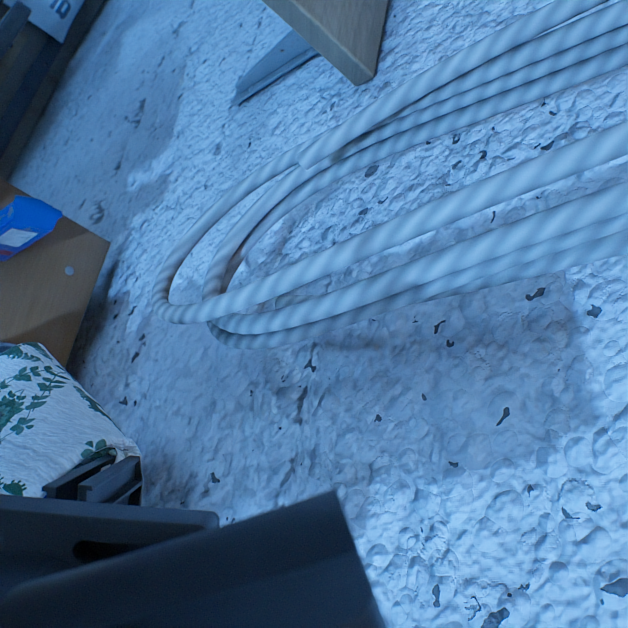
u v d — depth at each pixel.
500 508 0.260
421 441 0.305
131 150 0.855
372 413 0.333
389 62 0.481
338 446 0.339
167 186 0.691
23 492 0.254
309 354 0.402
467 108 0.321
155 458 0.459
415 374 0.326
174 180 0.683
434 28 0.464
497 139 0.356
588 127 0.318
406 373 0.330
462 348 0.313
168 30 1.015
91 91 1.213
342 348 0.376
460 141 0.383
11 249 0.542
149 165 0.765
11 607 0.095
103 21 1.588
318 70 0.570
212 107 0.706
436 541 0.273
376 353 0.352
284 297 0.357
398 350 0.340
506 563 0.247
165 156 0.740
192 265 0.562
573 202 0.210
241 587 0.088
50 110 1.504
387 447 0.317
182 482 0.425
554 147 0.330
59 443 0.277
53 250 0.614
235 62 0.721
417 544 0.281
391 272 0.257
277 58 0.602
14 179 1.406
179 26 0.999
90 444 0.273
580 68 0.278
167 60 0.952
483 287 0.268
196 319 0.319
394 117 0.333
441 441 0.295
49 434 0.286
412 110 0.325
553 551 0.236
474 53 0.282
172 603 0.088
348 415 0.345
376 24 0.499
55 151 1.210
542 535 0.243
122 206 0.765
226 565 0.093
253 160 0.578
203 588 0.090
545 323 0.285
